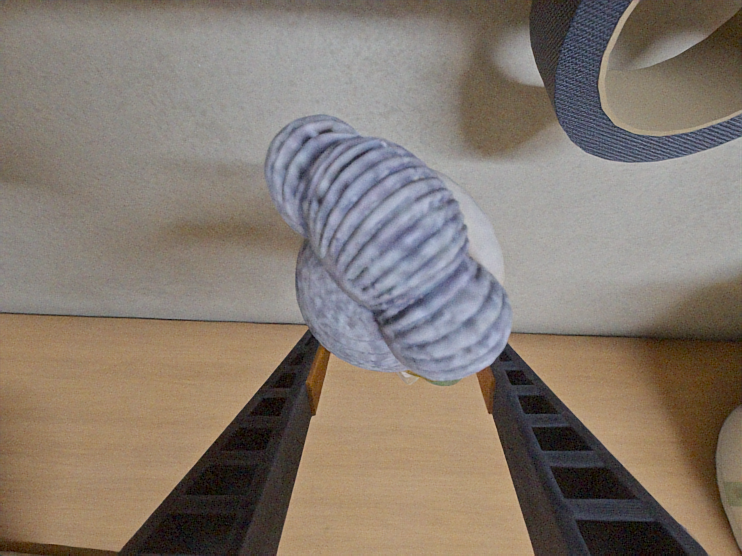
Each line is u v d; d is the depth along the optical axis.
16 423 0.416
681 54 0.163
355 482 0.393
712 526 0.380
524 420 0.064
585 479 0.056
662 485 0.401
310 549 0.359
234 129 0.242
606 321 0.469
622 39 0.189
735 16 0.150
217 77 0.212
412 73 0.207
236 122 0.237
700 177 0.265
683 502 0.392
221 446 0.063
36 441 0.406
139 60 0.205
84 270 0.399
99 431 0.414
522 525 0.376
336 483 0.392
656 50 0.193
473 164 0.261
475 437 0.423
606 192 0.280
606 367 0.477
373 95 0.219
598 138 0.150
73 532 0.361
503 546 0.365
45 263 0.389
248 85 0.216
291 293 0.430
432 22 0.185
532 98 0.217
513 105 0.222
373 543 0.363
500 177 0.270
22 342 0.471
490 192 0.283
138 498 0.379
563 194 0.283
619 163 0.256
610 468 0.054
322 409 0.435
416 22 0.185
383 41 0.193
